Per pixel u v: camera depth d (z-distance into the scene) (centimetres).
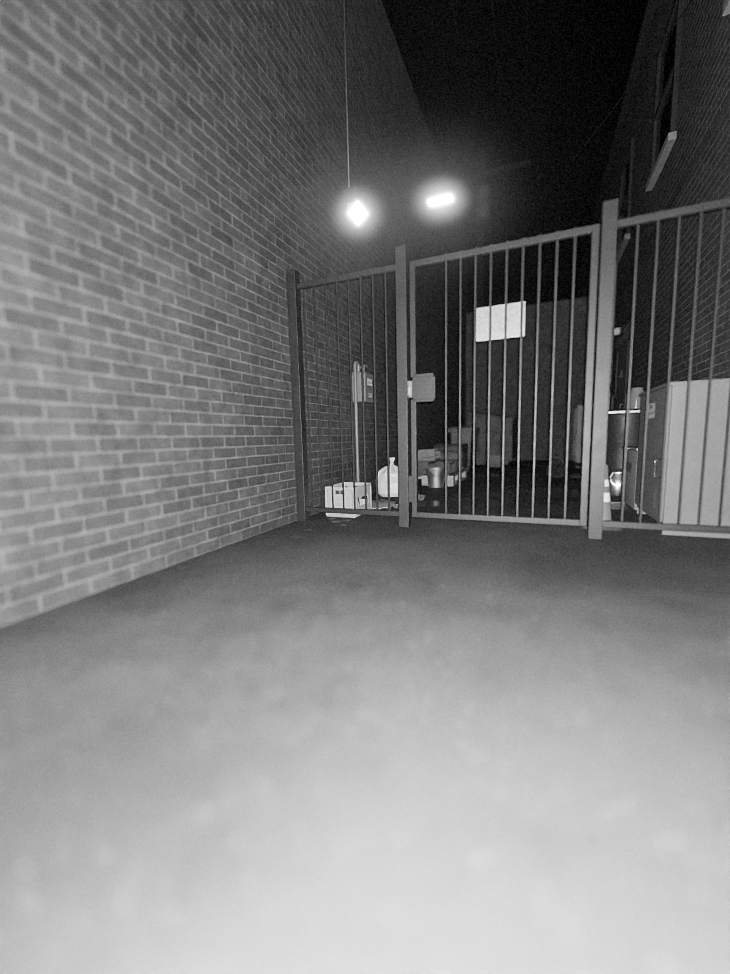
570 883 63.9
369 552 251.9
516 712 103.5
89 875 66.9
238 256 281.0
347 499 363.6
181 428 240.2
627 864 66.4
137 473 214.5
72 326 182.9
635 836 71.0
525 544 261.0
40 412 172.1
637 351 599.2
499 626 150.2
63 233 178.5
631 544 254.7
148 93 214.6
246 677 121.9
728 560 218.8
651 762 86.8
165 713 106.5
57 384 177.9
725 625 146.5
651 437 303.6
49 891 64.6
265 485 315.8
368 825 74.3
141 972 54.4
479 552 245.8
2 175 157.9
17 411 164.5
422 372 726.1
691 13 410.2
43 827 75.5
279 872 66.6
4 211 158.8
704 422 260.8
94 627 157.9
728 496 260.8
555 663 125.1
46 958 56.2
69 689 118.1
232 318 277.2
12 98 160.2
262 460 311.5
